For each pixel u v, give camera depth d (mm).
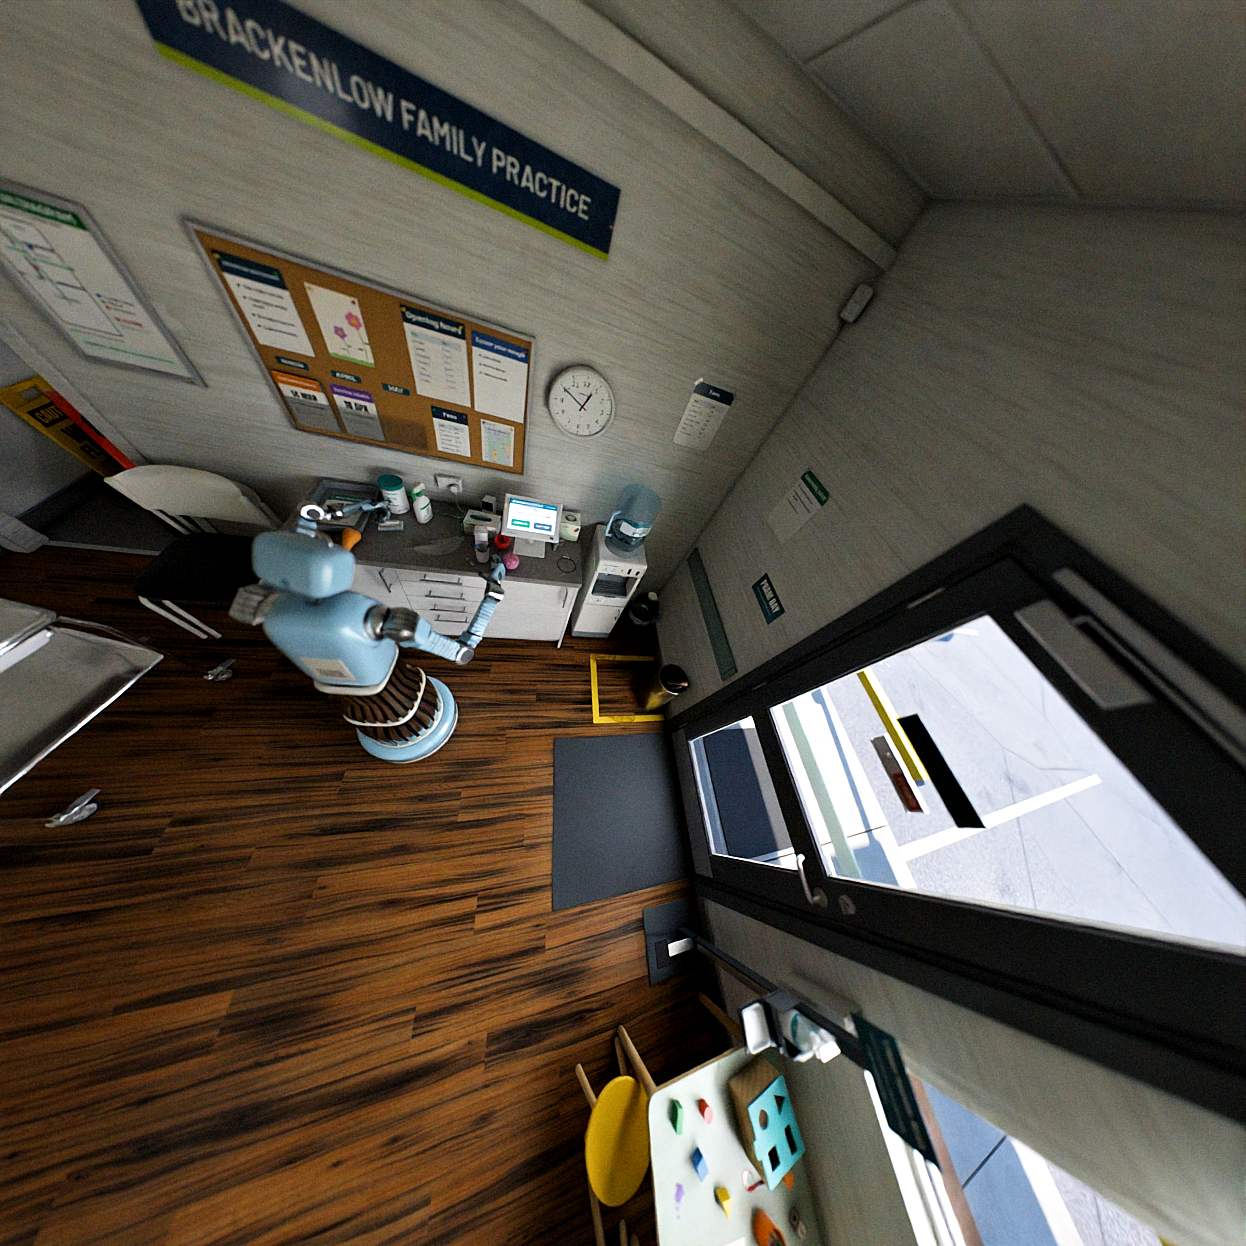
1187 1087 443
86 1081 883
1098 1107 517
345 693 1002
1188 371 508
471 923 1379
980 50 471
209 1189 858
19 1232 744
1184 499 505
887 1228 768
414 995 1203
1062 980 573
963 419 810
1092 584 582
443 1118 1062
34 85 606
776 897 1239
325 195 785
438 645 1067
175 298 898
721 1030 1424
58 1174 798
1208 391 490
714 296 1071
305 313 963
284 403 1163
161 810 1243
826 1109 950
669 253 966
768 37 672
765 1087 978
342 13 595
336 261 887
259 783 1395
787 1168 884
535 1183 1046
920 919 795
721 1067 1044
